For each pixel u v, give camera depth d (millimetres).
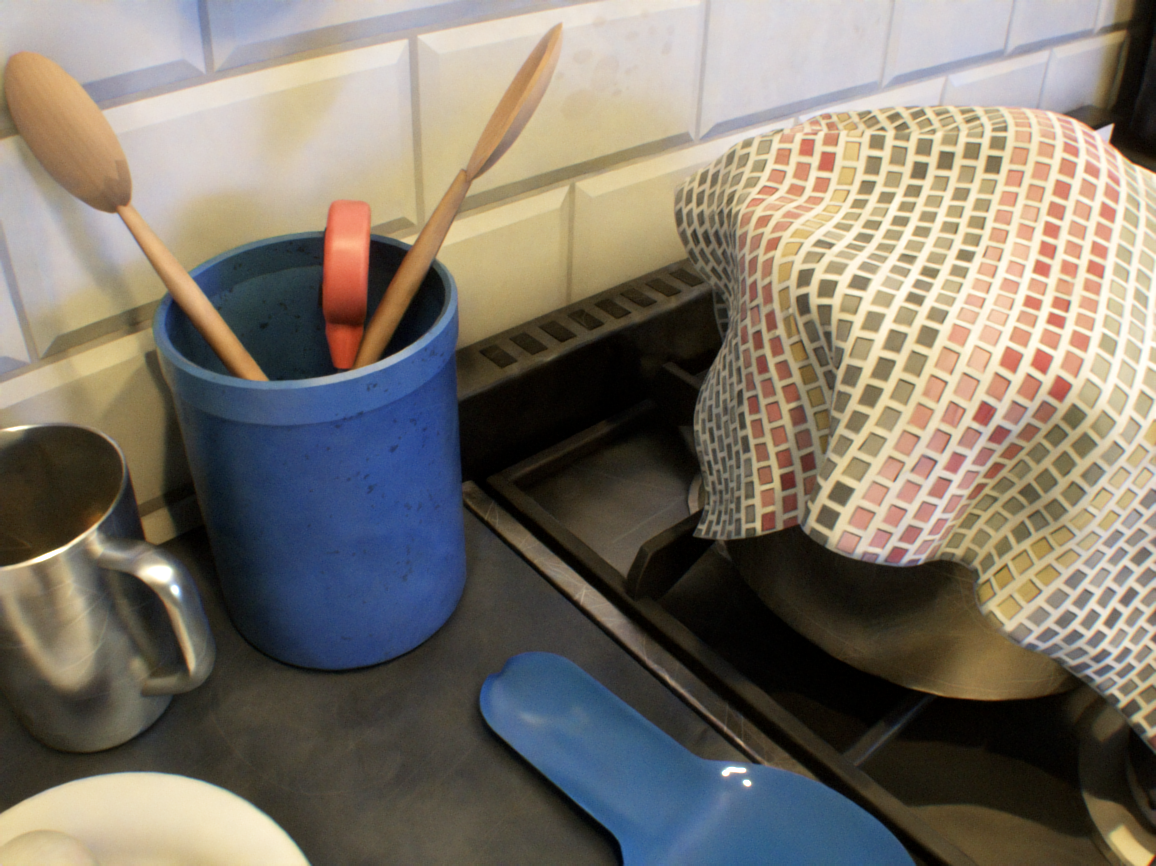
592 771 404
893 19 735
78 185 370
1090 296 333
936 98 824
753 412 397
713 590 527
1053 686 409
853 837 367
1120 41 1046
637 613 501
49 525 423
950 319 332
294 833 382
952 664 402
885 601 400
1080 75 1007
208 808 369
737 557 473
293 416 360
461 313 585
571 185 600
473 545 522
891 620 403
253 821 366
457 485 450
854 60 721
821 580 419
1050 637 351
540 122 555
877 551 349
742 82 650
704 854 374
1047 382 315
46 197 393
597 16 546
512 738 416
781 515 402
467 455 571
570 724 423
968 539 362
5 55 354
